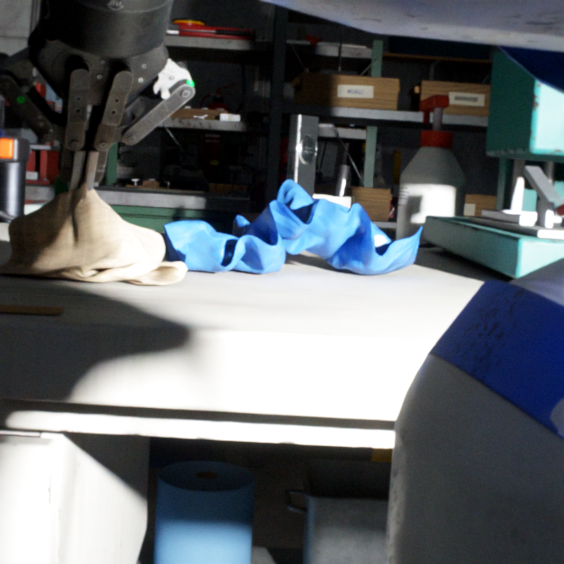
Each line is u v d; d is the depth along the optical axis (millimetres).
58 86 582
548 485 144
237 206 2745
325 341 463
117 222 644
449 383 169
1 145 1152
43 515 507
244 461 3111
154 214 2782
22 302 513
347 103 2954
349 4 153
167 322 476
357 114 2922
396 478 182
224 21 6429
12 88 573
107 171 3787
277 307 553
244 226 772
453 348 175
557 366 152
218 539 1606
